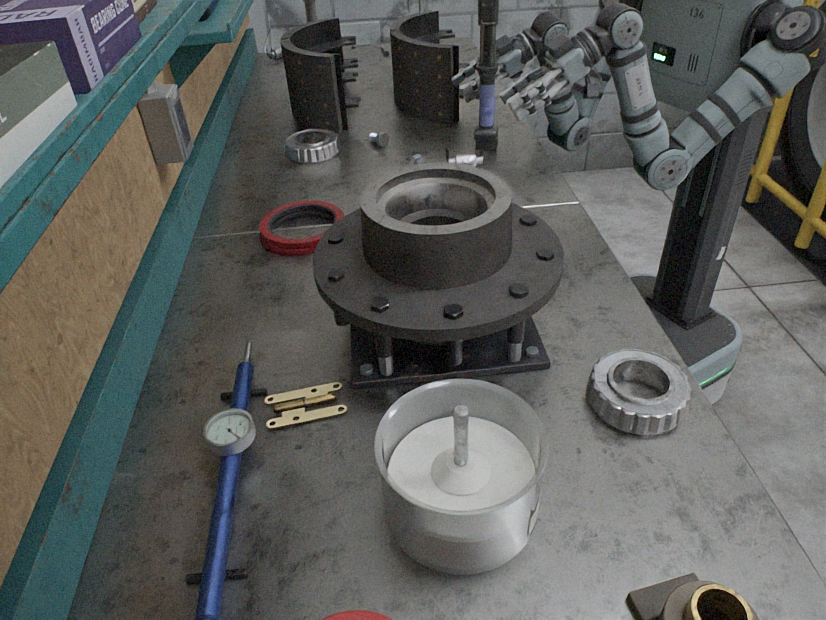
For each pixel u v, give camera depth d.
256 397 0.796
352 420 0.759
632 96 1.141
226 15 1.114
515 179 1.247
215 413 0.777
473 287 0.755
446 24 2.732
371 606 0.575
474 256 0.739
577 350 0.841
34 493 0.558
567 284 0.961
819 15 1.094
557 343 0.854
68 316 0.656
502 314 0.721
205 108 1.325
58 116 0.361
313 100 1.451
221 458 0.696
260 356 0.858
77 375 0.662
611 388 0.739
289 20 2.650
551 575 0.592
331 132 1.396
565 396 0.776
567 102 1.501
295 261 1.043
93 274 0.725
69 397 0.641
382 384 0.799
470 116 1.524
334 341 0.877
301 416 0.762
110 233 0.783
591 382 0.756
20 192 0.287
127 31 0.492
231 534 0.641
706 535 0.617
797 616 0.548
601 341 0.854
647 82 1.131
